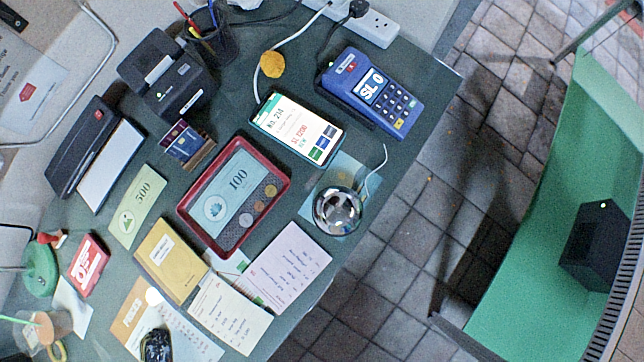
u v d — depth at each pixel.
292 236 0.434
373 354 1.061
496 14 1.489
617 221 0.779
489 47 1.420
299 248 0.429
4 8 0.198
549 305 0.883
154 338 0.356
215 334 0.393
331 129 0.454
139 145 0.456
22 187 0.365
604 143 1.051
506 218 1.199
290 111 0.461
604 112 1.093
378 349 1.066
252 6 0.511
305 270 0.421
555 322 0.865
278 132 0.453
